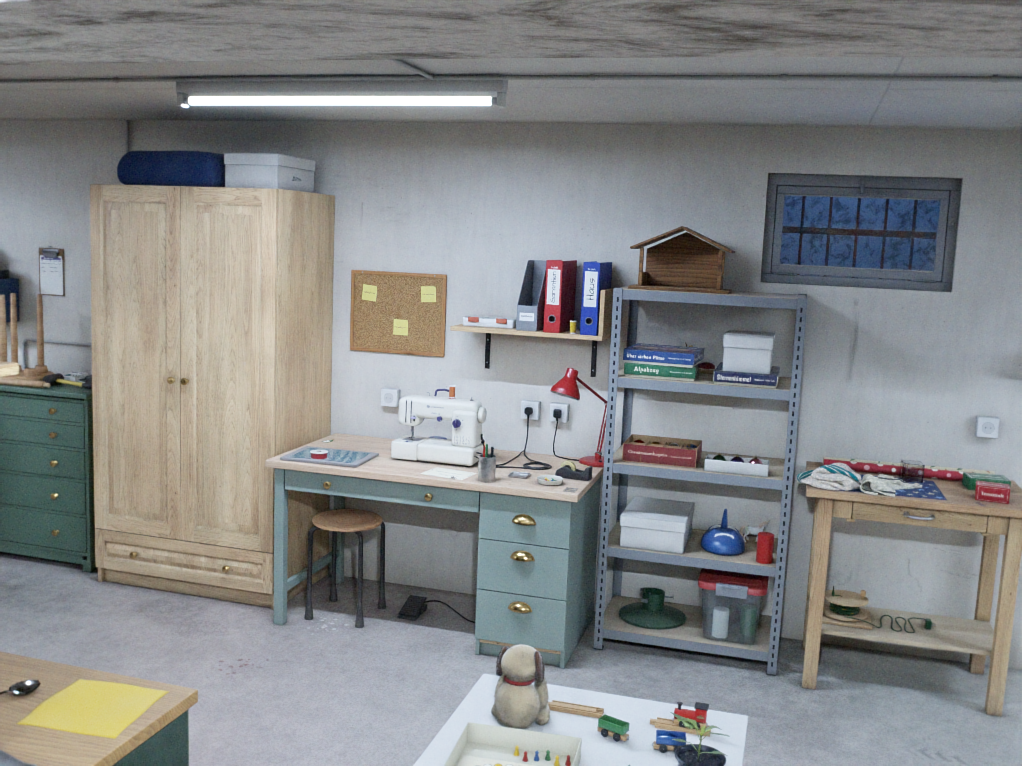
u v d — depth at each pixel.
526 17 1.095
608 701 2.796
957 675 4.273
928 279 4.303
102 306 4.739
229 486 4.666
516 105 4.079
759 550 4.193
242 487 4.647
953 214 4.245
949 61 2.750
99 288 4.732
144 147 5.239
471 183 4.778
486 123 4.723
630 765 2.454
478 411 4.439
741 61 2.905
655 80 3.311
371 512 4.747
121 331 4.728
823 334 4.420
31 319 5.565
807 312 4.428
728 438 4.588
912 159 4.236
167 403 4.703
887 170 4.268
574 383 4.418
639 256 4.266
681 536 4.269
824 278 4.420
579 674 4.143
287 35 1.250
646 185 4.554
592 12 1.057
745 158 4.422
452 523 5.013
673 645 4.308
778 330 4.471
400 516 5.086
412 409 4.500
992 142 4.143
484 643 4.300
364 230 4.955
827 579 4.541
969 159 4.175
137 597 4.777
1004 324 4.213
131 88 4.015
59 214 5.433
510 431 4.872
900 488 4.007
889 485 4.039
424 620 4.657
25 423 5.082
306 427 4.871
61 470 5.054
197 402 4.667
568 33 1.170
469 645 4.392
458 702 3.845
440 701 3.847
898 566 4.449
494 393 4.871
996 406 4.260
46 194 5.441
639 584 4.786
